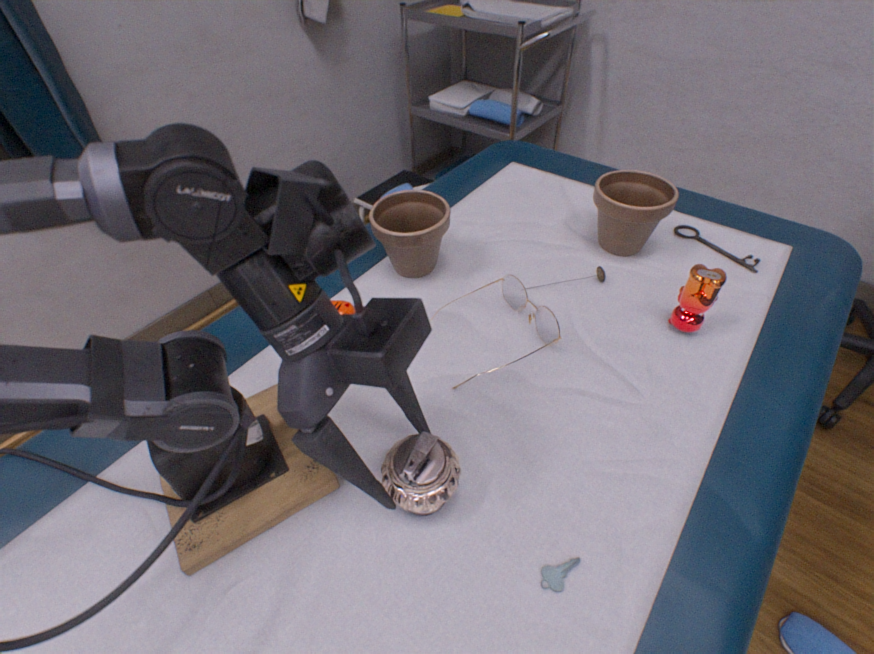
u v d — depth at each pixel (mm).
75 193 244
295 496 445
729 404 522
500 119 1685
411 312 329
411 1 1782
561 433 502
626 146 1803
